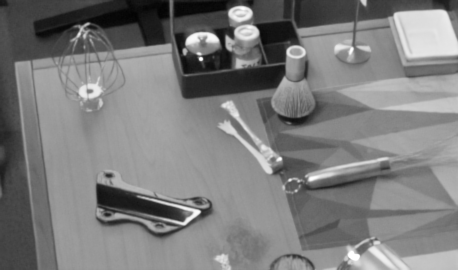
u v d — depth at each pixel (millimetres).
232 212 1808
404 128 1936
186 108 1967
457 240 1771
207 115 1956
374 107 1970
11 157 2959
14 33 3292
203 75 1952
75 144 1908
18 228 2797
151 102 1977
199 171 1867
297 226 1788
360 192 1837
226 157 1889
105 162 1880
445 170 1870
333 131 1930
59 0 3395
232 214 1805
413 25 2071
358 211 1809
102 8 3275
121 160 1883
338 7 3379
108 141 1913
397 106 1972
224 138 1919
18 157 2959
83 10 3281
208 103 1976
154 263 1738
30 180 1852
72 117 1951
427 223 1793
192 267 1733
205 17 3345
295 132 1928
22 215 2825
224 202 1822
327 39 2092
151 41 3190
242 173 1865
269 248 1759
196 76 1951
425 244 1765
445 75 2026
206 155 1892
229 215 1804
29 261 2728
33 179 1854
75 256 1746
